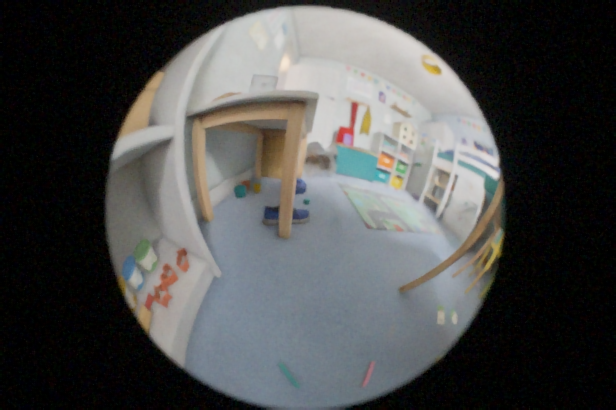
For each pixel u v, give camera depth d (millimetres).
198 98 195
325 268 341
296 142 278
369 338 140
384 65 637
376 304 227
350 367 76
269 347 123
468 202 421
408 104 1205
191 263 176
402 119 1438
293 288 270
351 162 1599
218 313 155
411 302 202
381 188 1543
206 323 116
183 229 157
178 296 96
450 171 686
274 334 154
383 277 311
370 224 588
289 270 319
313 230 501
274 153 967
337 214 652
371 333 152
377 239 495
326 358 108
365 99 1388
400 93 1114
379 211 771
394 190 1700
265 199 682
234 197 648
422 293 217
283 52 500
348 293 267
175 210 136
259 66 407
